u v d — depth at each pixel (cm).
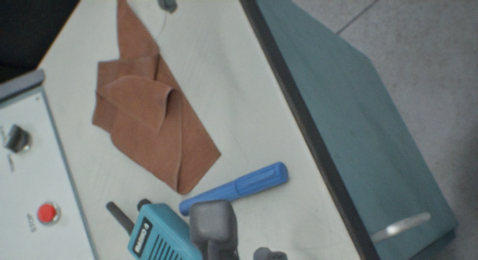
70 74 53.0
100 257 51.3
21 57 92.0
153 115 43.2
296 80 48.2
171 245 38.4
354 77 72.6
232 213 12.5
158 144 43.4
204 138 39.7
